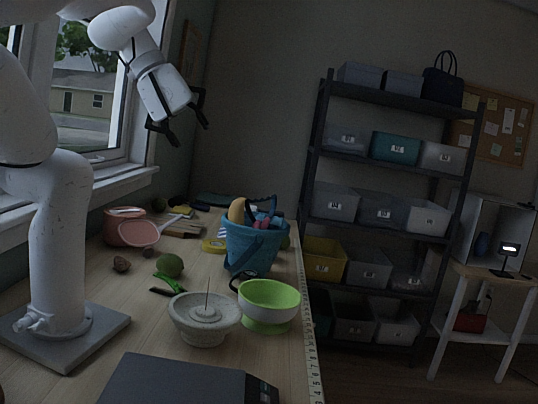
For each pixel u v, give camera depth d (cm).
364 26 214.8
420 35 215.2
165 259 89.2
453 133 225.8
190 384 48.0
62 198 51.1
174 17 146.3
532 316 253.6
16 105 39.3
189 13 165.5
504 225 224.6
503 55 216.3
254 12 213.7
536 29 211.8
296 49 218.1
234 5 212.9
